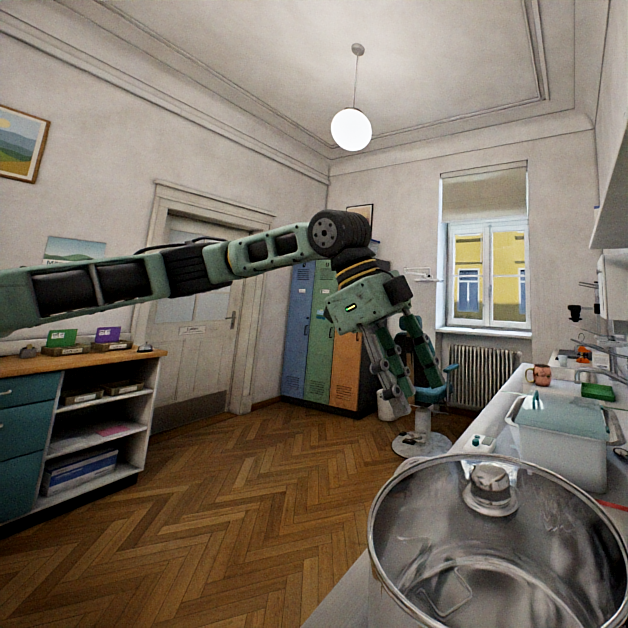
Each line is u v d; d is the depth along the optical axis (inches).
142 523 69.37
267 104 128.20
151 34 94.63
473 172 147.87
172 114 114.39
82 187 92.41
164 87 111.74
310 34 93.01
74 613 49.83
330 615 16.83
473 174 148.65
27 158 82.81
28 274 15.00
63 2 84.80
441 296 150.52
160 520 70.43
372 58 101.75
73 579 55.62
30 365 68.07
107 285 17.29
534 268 128.42
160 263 19.51
